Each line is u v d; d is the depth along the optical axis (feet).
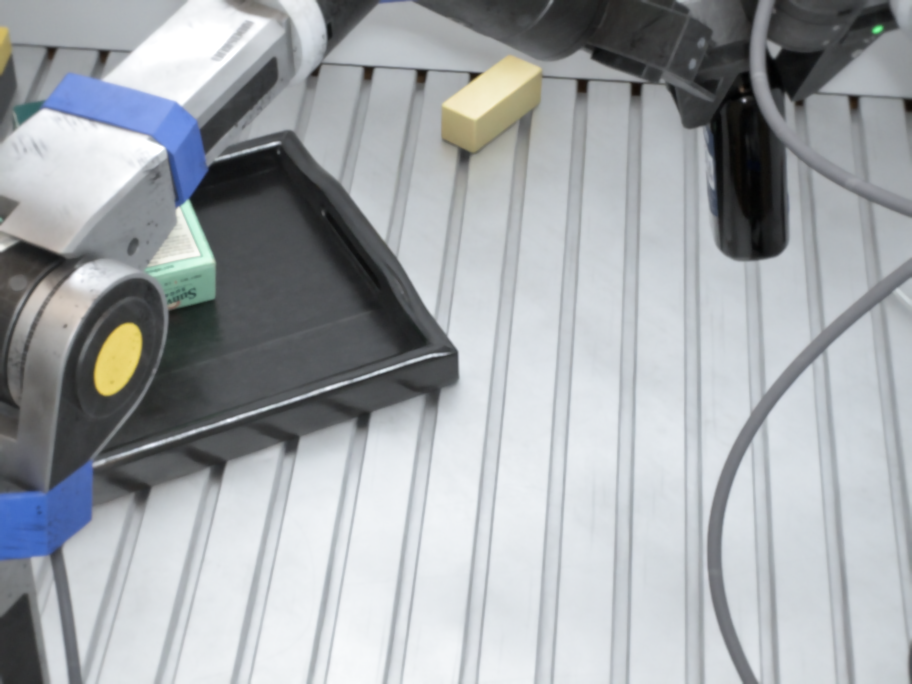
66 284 2.145
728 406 4.121
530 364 4.209
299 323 4.263
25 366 2.135
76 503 2.239
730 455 2.590
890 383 4.215
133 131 2.296
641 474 3.970
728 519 3.882
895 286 2.449
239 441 3.962
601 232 4.548
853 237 4.548
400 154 4.762
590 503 3.908
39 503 2.180
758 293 4.418
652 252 4.496
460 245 4.505
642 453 4.014
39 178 2.231
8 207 2.224
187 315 4.277
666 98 4.952
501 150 4.779
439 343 4.111
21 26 5.049
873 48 4.879
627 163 4.750
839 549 3.863
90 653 3.625
